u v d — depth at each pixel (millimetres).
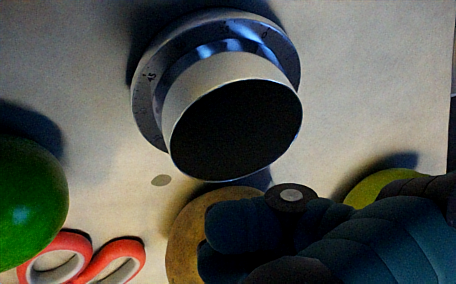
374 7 192
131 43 166
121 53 168
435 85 249
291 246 91
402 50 218
